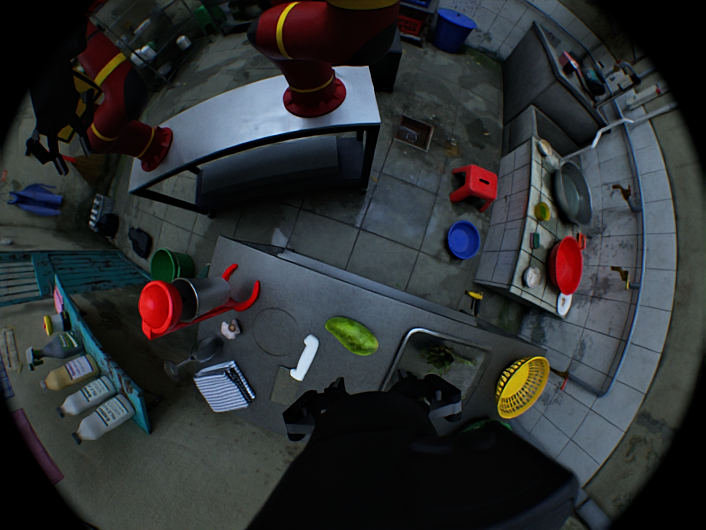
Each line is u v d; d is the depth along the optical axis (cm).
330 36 19.2
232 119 53.9
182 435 38.0
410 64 120.9
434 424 56.4
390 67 96.6
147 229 131.2
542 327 105.9
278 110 53.6
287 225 129.6
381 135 125.6
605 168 58.1
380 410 8.4
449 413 12.0
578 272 76.8
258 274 54.6
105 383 26.6
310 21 17.2
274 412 56.9
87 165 82.6
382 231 128.9
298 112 52.5
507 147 114.7
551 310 87.7
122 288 86.8
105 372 28.8
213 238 130.7
